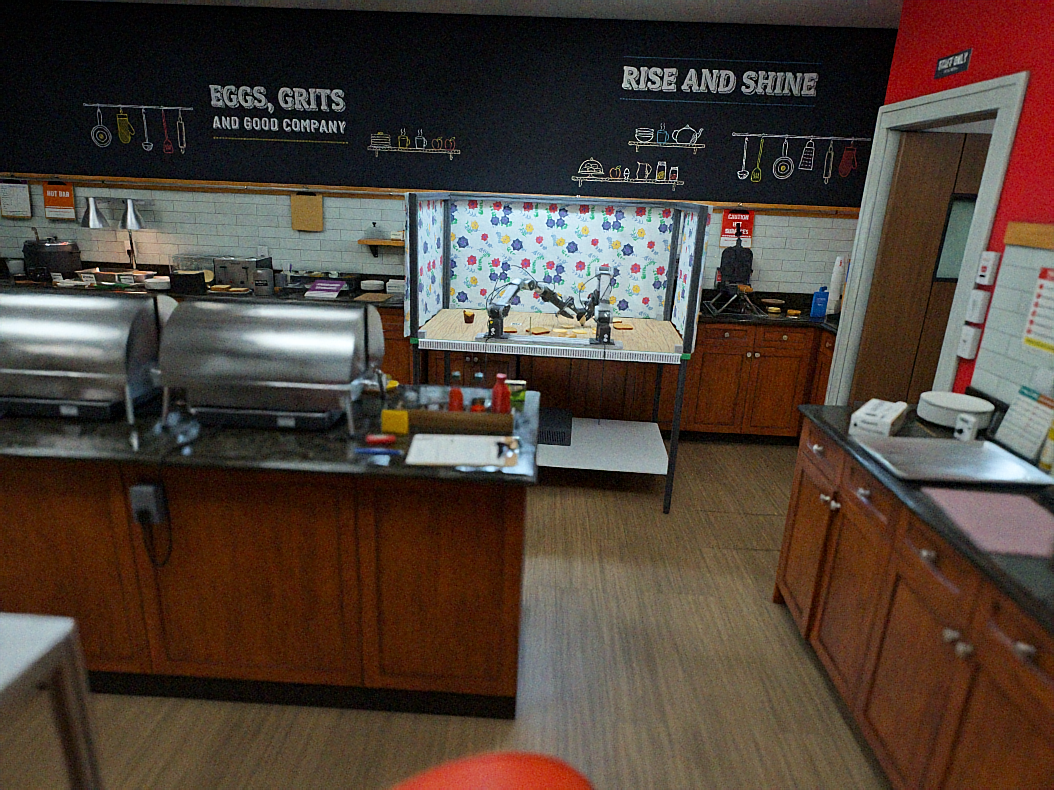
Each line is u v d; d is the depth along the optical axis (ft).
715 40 14.618
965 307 8.657
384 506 6.566
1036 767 4.546
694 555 10.753
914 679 6.023
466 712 7.293
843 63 14.650
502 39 14.785
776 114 15.015
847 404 12.336
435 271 13.396
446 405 7.463
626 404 15.203
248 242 16.343
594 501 12.467
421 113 15.315
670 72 14.846
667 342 11.918
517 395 8.257
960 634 5.376
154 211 16.211
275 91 15.301
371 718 7.237
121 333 6.824
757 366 14.810
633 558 10.592
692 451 15.069
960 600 5.397
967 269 8.692
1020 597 4.629
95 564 6.907
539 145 15.418
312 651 7.125
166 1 14.632
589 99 15.080
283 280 15.834
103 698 7.360
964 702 5.295
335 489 6.530
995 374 8.093
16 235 16.527
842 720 7.478
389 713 7.315
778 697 7.782
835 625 7.624
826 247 15.816
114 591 6.998
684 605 9.441
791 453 15.191
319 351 6.747
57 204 16.137
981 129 10.996
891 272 11.486
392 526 6.630
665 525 11.681
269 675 7.214
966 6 9.075
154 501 6.475
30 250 15.157
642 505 12.387
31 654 3.479
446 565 6.739
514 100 15.151
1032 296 7.542
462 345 11.350
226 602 6.982
